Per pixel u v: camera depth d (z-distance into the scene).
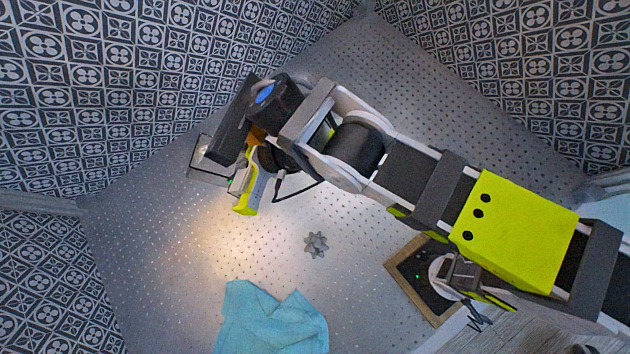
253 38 0.697
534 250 0.170
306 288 0.625
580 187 0.605
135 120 0.669
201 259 0.683
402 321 0.576
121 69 0.546
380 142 0.207
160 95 0.657
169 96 0.676
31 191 0.644
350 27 0.871
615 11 0.419
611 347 1.122
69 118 0.560
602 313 0.156
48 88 0.490
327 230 0.663
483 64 0.668
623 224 1.077
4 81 0.441
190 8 0.536
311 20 0.778
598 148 0.566
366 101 0.770
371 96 0.774
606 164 0.572
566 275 0.166
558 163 0.640
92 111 0.579
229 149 0.243
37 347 0.483
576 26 0.470
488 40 0.618
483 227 0.178
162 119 0.722
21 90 0.466
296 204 0.697
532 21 0.521
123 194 0.780
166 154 0.806
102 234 0.746
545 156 0.649
